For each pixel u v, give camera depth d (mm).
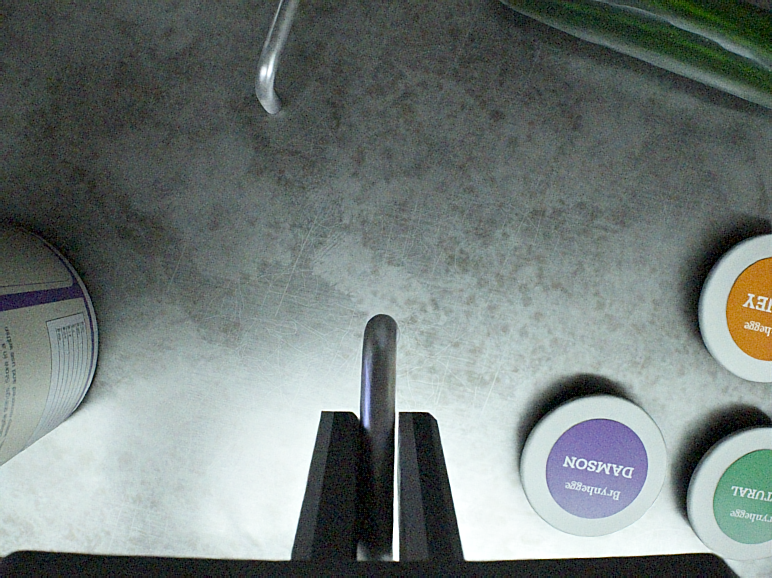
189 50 261
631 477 268
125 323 272
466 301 274
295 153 266
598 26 237
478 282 273
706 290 262
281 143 266
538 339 276
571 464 267
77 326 250
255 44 261
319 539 89
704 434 282
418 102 265
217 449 279
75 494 280
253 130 265
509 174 269
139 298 271
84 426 277
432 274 272
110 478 280
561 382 278
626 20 230
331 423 127
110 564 68
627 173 269
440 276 273
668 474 284
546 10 240
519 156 268
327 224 269
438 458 114
